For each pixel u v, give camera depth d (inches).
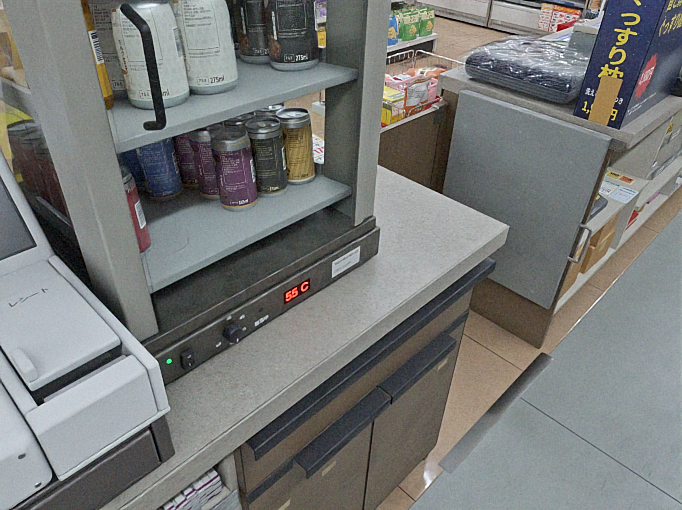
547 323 68.98
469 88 63.08
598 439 60.79
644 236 94.75
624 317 77.45
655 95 57.31
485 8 205.23
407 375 38.37
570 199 58.65
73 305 21.15
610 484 56.41
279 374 26.72
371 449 42.27
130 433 19.97
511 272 68.46
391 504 53.85
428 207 40.06
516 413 63.27
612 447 60.01
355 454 40.25
